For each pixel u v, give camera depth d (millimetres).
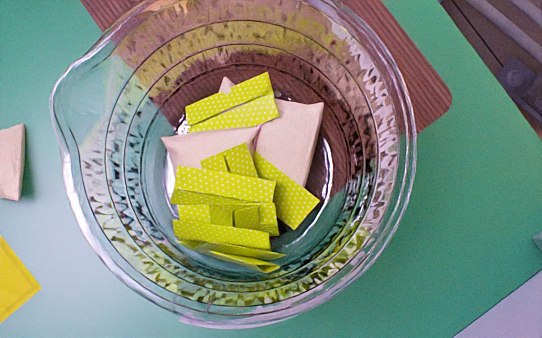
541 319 843
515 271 1050
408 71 1070
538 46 1733
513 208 1057
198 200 990
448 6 1816
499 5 1815
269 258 1016
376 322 1046
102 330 1048
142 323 1048
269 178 1019
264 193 985
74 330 1048
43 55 1078
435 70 1072
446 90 1068
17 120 1071
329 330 1046
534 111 1769
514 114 1067
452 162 1062
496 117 1067
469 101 1069
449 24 1077
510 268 1051
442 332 1045
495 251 1053
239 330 1047
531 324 852
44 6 1083
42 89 1074
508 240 1054
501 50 1807
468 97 1069
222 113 1024
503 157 1062
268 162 1009
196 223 991
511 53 1806
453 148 1064
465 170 1061
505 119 1067
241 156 974
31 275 1053
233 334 1046
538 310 883
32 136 1069
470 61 1073
